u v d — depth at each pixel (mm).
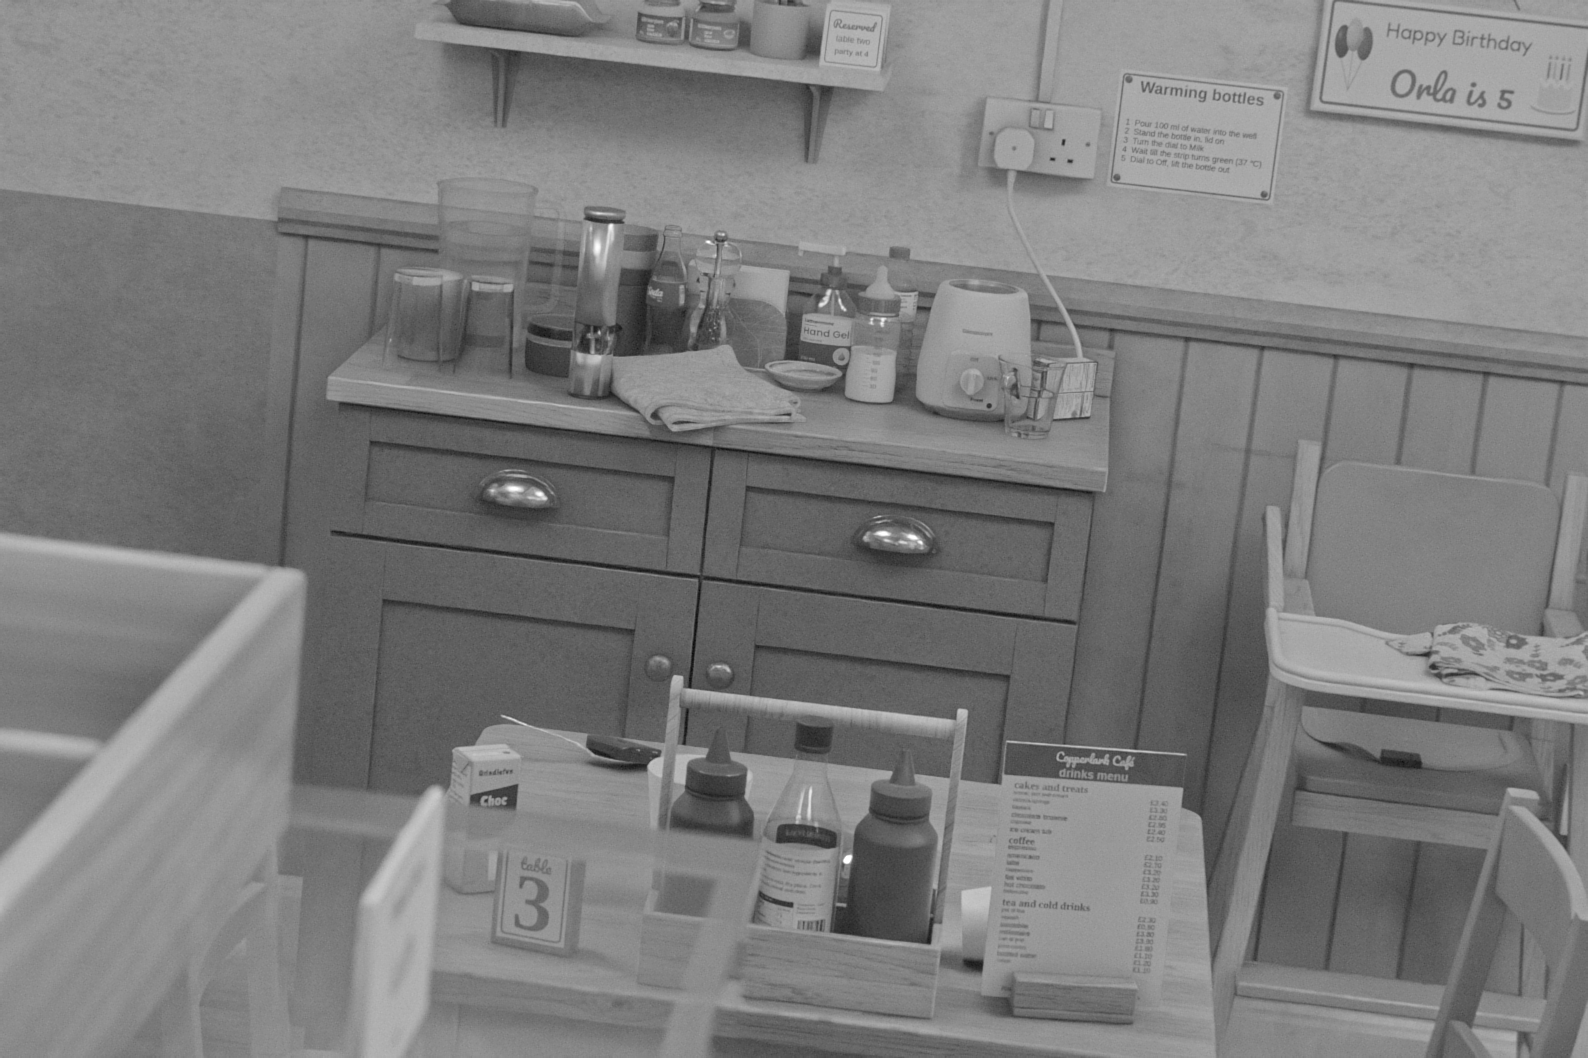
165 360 4985
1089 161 4780
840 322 4778
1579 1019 3194
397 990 711
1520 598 4725
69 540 5051
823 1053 3098
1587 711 4176
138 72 4903
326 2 4862
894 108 4828
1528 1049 4852
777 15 4704
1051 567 4489
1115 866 3098
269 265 4944
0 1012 626
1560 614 4682
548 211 4896
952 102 4819
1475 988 3551
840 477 4488
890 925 3054
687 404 4456
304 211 4906
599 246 4482
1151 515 4914
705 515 4521
